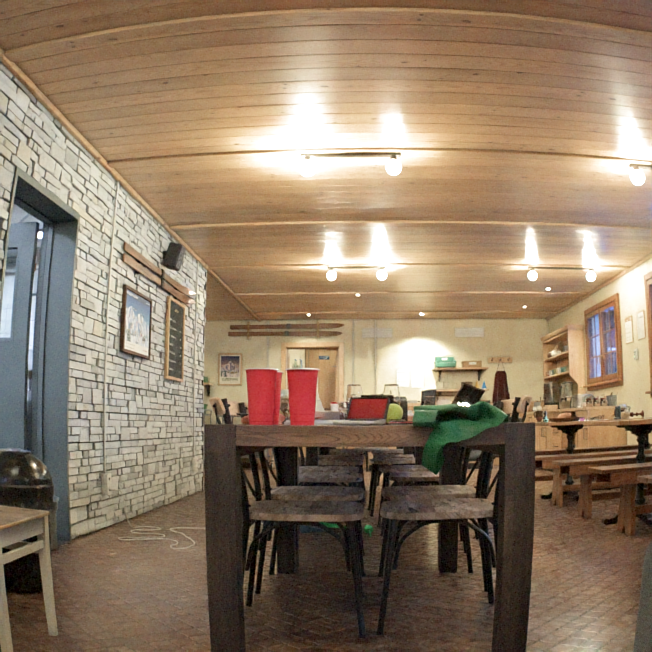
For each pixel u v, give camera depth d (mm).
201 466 7089
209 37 2799
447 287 8608
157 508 5457
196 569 3187
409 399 11019
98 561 3173
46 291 3824
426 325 11175
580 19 2526
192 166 4435
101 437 4283
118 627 2098
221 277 8003
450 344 11114
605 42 2689
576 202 5090
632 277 7227
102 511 4207
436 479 3711
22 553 1751
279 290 8825
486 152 4131
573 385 9630
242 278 8072
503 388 10902
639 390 7026
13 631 1860
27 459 2495
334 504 2482
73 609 2244
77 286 3942
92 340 4181
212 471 1776
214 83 3262
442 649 1975
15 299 3778
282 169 4541
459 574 3091
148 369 5386
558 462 4683
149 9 2512
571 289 8627
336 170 4569
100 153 4100
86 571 2916
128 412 4865
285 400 2836
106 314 4417
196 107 3535
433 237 6263
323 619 2372
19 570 2354
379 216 5631
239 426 1791
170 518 4921
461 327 11145
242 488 2222
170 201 5159
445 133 3913
